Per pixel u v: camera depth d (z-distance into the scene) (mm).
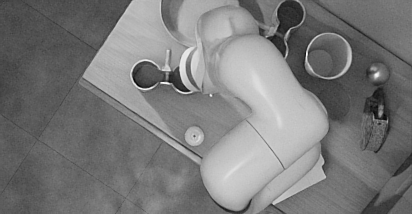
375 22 1243
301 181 1251
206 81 1094
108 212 2052
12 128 2062
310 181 1252
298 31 1342
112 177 2058
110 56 1335
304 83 1337
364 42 1342
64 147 2061
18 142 2060
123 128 2066
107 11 2084
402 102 1337
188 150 1327
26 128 2063
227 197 867
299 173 1057
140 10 1340
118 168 2060
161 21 1340
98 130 2065
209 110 1332
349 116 1334
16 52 2074
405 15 1122
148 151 2063
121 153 2062
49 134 2062
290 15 1343
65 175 2057
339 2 1264
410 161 1292
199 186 2059
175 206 2056
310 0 1345
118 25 1338
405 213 1176
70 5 2083
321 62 1333
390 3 1114
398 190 1219
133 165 2060
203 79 1100
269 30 1303
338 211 1324
